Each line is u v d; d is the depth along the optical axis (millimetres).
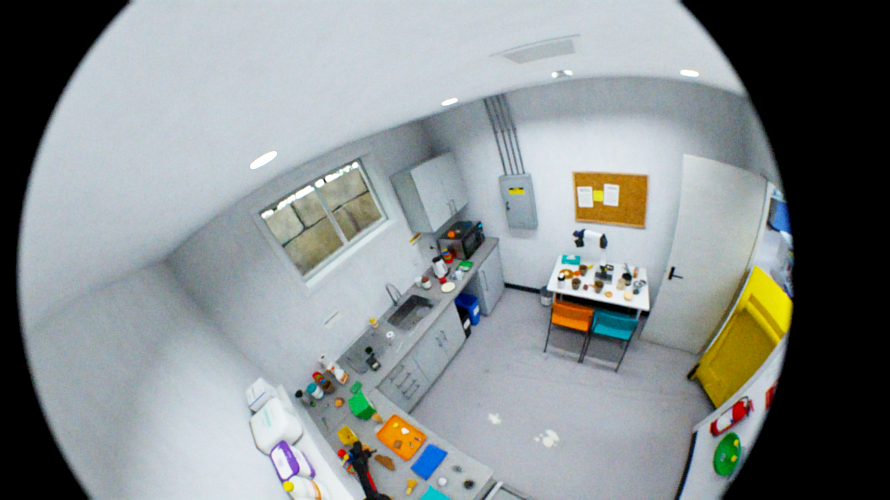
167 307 751
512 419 1771
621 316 1599
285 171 1380
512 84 1098
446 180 2373
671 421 764
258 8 75
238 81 179
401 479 1024
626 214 1444
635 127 938
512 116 1702
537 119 1559
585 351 1778
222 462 397
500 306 3043
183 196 426
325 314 2002
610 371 1589
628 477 706
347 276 2107
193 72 102
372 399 1619
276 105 335
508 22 230
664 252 1266
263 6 76
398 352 1940
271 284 1623
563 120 1396
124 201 177
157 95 85
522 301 2935
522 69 673
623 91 817
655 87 559
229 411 697
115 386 191
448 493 869
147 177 198
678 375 1000
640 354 1484
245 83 195
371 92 558
